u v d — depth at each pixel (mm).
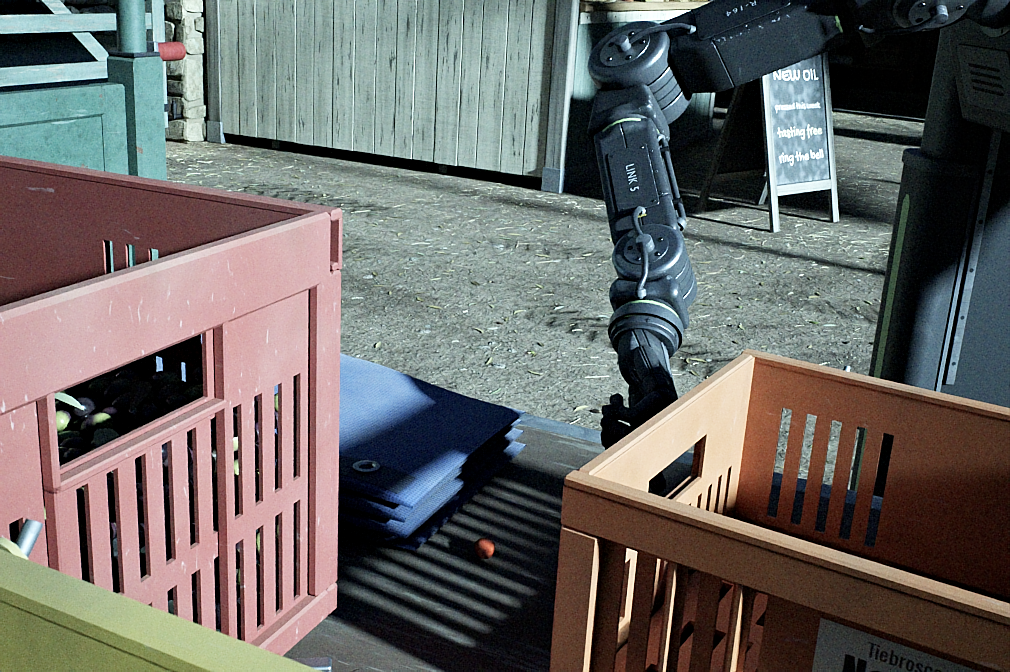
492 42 5540
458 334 3372
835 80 12957
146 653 257
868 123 9211
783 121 5006
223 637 258
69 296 503
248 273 623
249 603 700
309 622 756
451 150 5790
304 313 700
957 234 1333
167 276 561
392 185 5529
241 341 643
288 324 685
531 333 3423
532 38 5443
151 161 1285
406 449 952
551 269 4168
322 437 730
